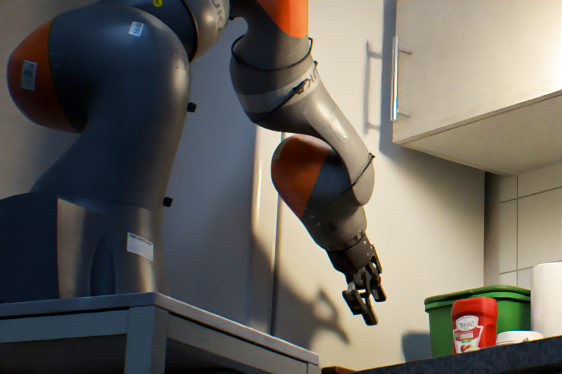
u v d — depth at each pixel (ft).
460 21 9.690
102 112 6.553
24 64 6.702
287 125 8.315
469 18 9.638
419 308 9.970
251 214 9.189
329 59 9.860
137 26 6.677
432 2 9.920
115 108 6.544
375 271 9.165
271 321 9.154
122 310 5.715
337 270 8.957
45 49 6.671
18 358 6.694
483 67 9.446
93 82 6.591
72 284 6.178
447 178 10.403
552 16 9.130
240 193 9.308
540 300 9.047
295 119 8.303
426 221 10.177
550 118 9.416
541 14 9.198
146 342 5.634
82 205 6.372
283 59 8.142
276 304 9.163
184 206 9.689
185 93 6.784
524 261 10.304
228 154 9.487
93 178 6.452
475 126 9.563
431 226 10.201
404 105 9.882
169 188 9.852
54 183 6.462
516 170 10.440
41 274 6.140
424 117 9.721
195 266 9.459
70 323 5.768
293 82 8.229
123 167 6.506
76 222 6.305
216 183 9.505
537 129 9.616
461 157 10.166
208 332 6.022
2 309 5.876
